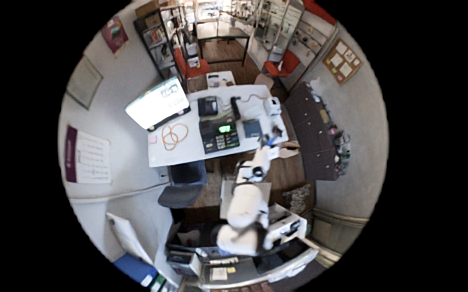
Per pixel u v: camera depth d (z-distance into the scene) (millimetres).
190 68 1504
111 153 487
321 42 494
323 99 1075
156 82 1404
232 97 1063
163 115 864
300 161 1646
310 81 1217
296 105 1514
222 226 294
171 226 985
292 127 1811
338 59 405
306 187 1332
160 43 883
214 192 1503
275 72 1586
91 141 276
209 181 1544
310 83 1133
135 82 825
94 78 194
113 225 210
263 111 1034
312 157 1323
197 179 1113
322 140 1072
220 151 921
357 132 507
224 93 1074
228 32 1334
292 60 1319
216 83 1430
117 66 438
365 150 349
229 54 2332
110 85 428
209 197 1480
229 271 442
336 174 815
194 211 1407
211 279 311
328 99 967
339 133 830
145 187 841
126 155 678
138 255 169
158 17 438
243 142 946
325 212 968
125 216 401
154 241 535
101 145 381
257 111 1022
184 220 1350
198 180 1112
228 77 1507
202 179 1118
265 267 352
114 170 483
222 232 262
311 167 1352
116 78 484
